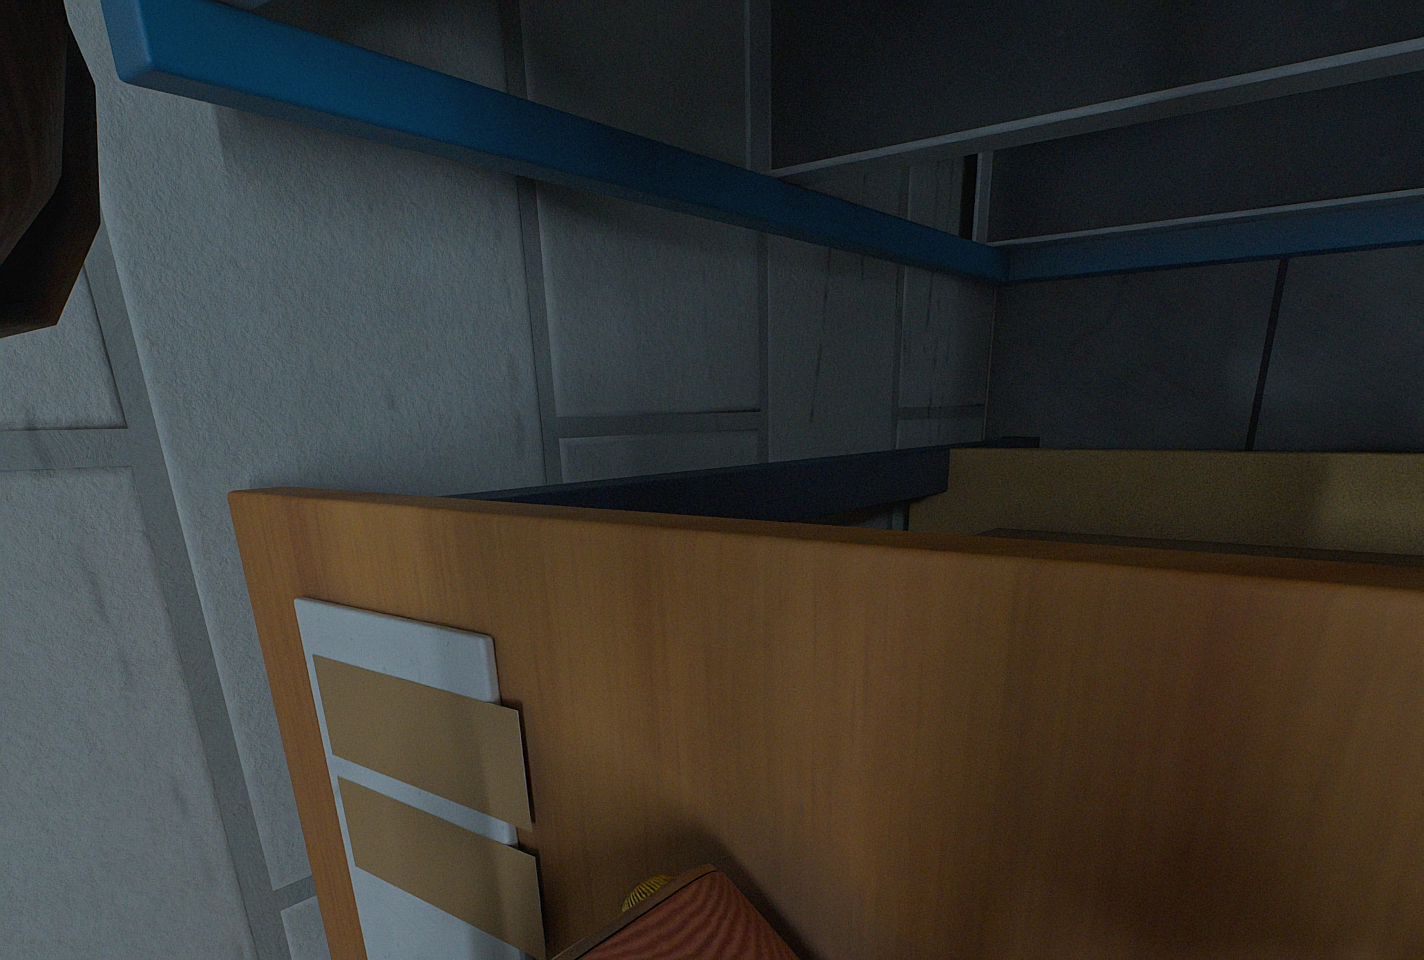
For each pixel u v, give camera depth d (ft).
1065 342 3.143
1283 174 2.218
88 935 1.282
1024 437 3.303
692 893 0.728
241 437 1.304
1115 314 3.022
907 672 0.675
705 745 0.829
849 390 2.592
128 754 1.275
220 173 1.212
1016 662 0.620
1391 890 0.523
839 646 0.705
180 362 1.222
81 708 1.216
